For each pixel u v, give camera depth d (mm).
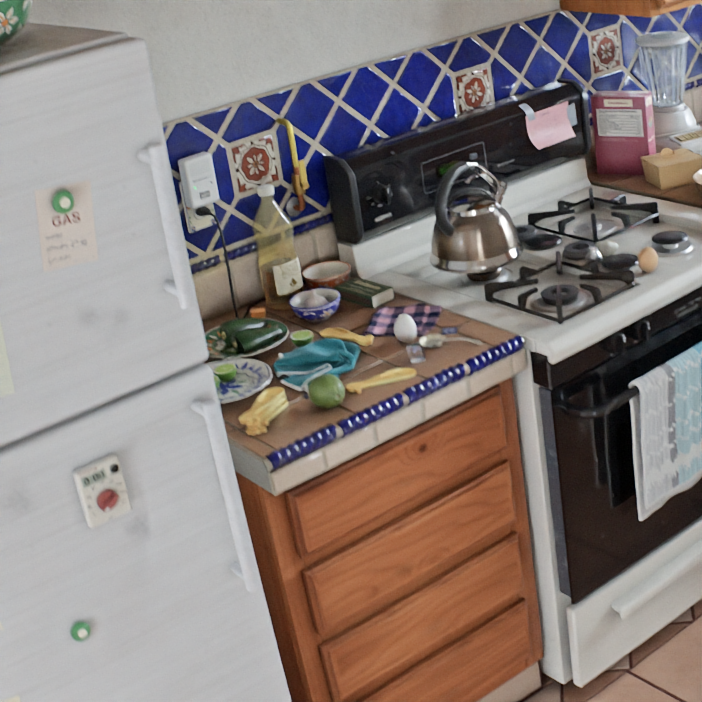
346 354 2397
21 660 1745
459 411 2414
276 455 2107
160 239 1792
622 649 2802
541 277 2801
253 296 2783
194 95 2600
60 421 1759
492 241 2718
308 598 2260
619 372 2590
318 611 2267
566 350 2444
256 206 2745
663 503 2717
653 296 2602
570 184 3271
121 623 1856
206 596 1957
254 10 2657
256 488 2169
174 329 1835
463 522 2472
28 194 1640
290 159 2782
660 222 3043
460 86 3073
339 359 2398
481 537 2515
